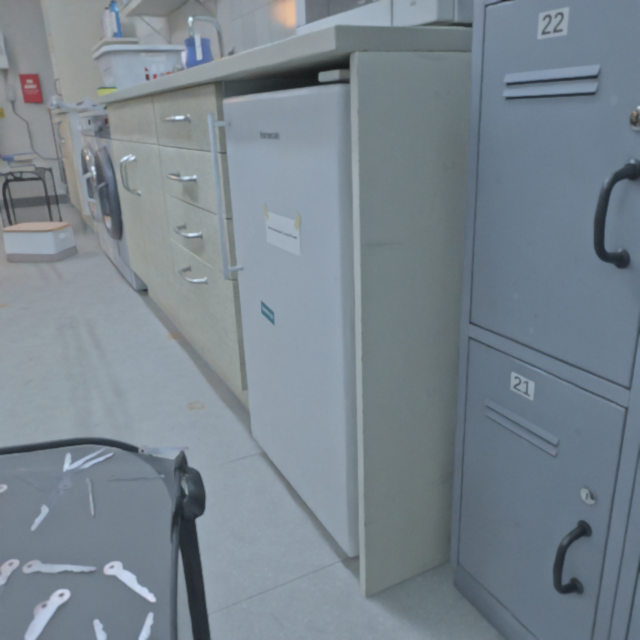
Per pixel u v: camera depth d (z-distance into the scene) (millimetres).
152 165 1909
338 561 1109
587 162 629
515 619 885
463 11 831
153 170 1909
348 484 1003
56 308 2692
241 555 1134
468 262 830
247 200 1179
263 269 1170
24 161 4217
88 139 3393
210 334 1643
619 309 627
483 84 742
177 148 1591
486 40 724
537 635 846
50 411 1732
